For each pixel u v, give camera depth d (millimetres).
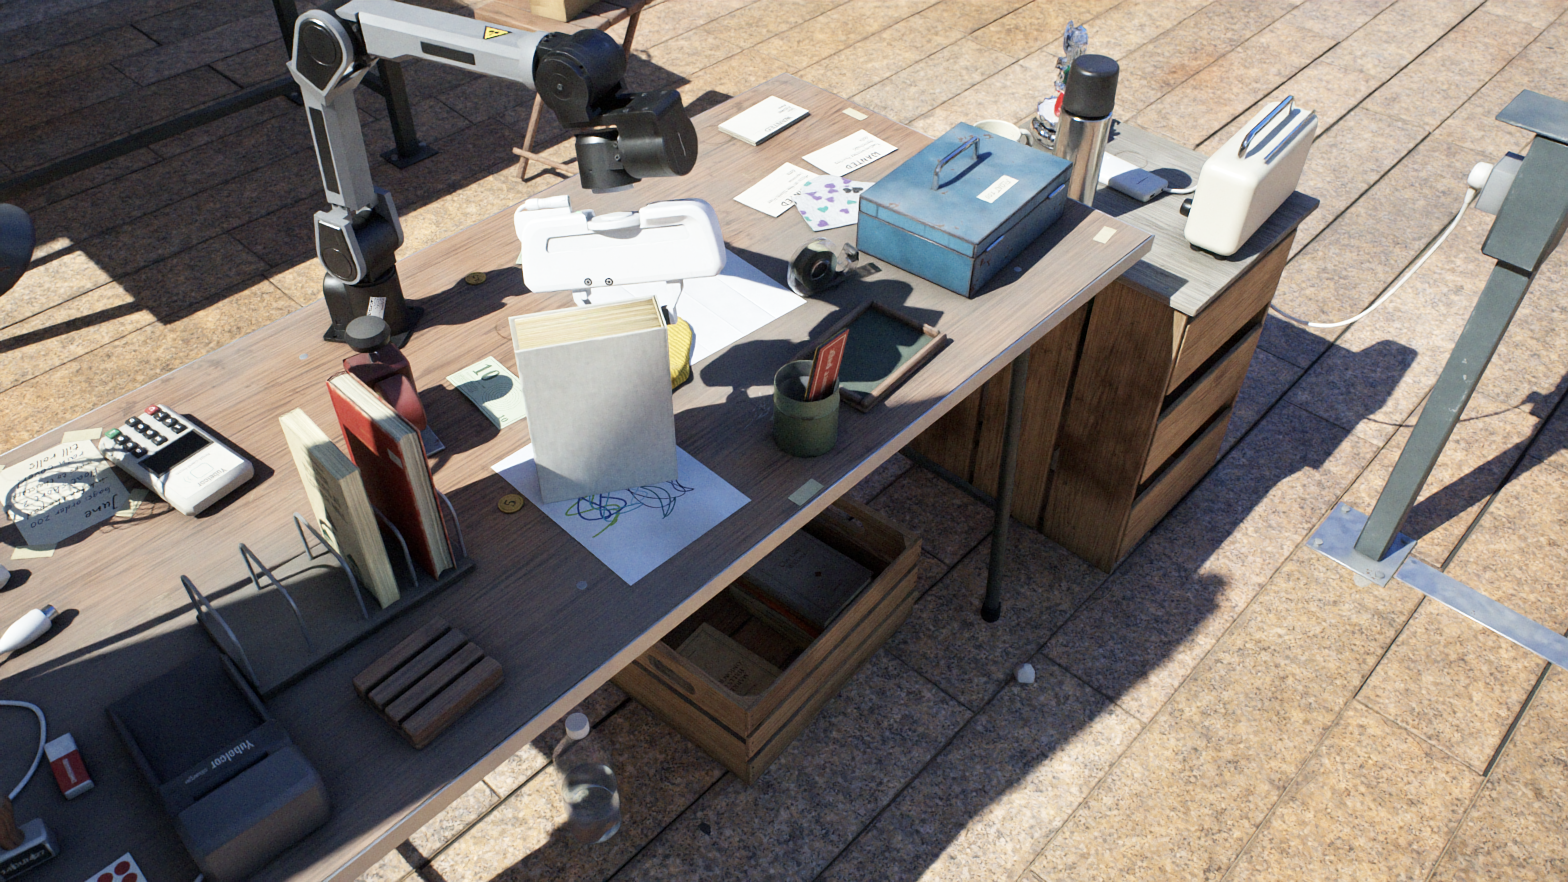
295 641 1137
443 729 1078
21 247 975
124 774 1046
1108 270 1607
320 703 1101
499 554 1234
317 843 1001
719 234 1189
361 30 1183
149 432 1317
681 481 1311
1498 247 1753
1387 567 2194
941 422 2288
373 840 1004
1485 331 1849
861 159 1807
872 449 1351
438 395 1413
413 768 1053
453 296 1554
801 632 2033
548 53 1092
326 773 1048
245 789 961
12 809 942
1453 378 1922
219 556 1229
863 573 2029
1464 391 1920
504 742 1073
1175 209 1936
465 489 1301
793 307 1540
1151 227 1897
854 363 1451
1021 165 1630
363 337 1262
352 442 1158
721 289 1568
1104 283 1615
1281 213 1929
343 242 1365
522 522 1266
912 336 1490
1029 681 1999
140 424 1326
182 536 1248
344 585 1187
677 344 1470
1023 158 1643
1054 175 1612
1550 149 1641
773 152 1823
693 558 1232
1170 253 1845
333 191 1345
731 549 1241
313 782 972
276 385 1423
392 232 1424
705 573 1217
